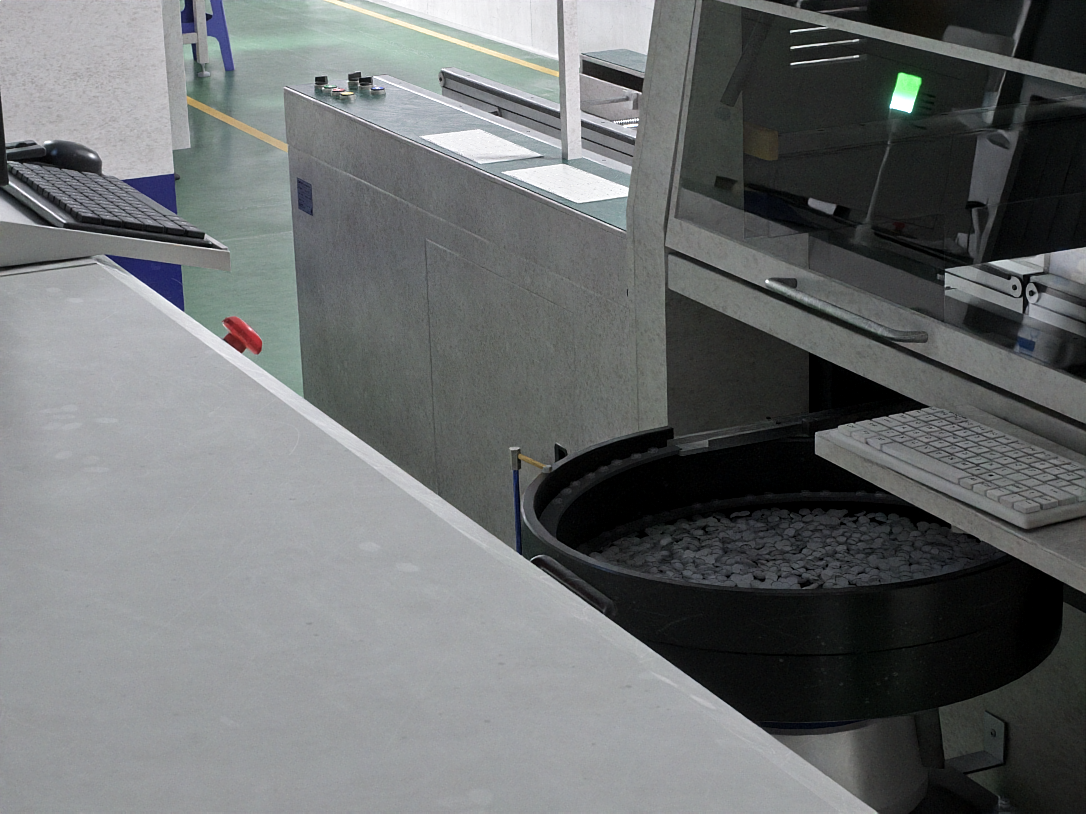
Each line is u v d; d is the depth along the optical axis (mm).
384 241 4747
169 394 1815
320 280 5103
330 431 1736
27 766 1226
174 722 1270
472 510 4555
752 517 2833
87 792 1197
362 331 4928
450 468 4620
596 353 3985
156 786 1201
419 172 4537
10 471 1659
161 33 6166
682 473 2821
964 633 2370
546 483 2654
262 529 1538
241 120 9760
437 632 1373
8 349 1942
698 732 1240
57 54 6073
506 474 4388
